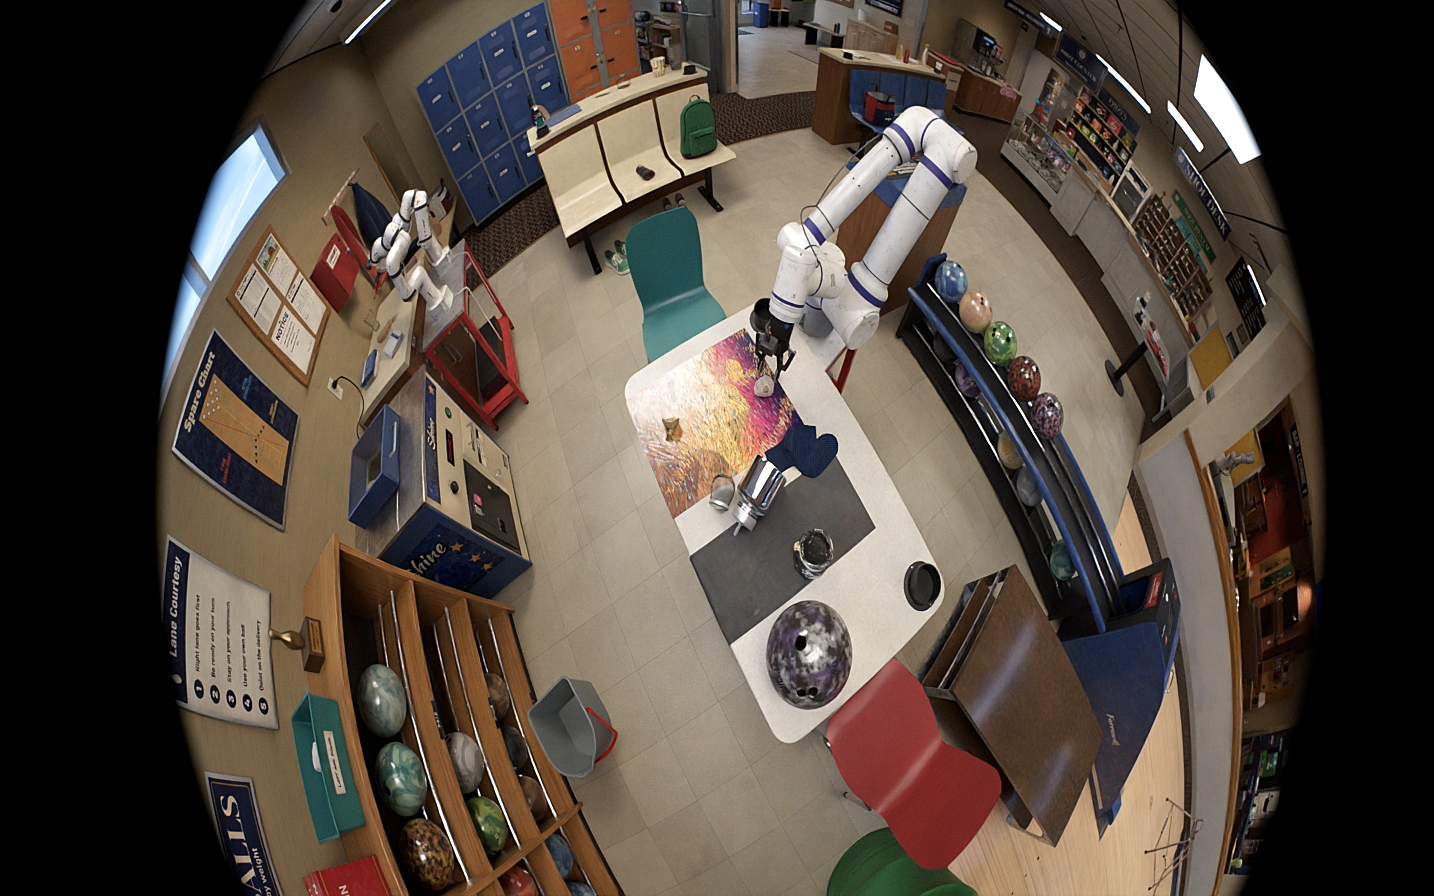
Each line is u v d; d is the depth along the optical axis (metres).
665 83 1.765
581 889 1.066
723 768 1.463
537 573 1.710
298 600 0.446
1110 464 1.908
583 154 1.824
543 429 1.950
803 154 2.834
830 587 0.966
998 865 1.189
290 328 0.448
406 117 1.279
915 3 2.532
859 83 2.267
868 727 1.112
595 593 1.687
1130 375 2.262
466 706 1.065
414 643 0.831
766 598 0.959
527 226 2.613
